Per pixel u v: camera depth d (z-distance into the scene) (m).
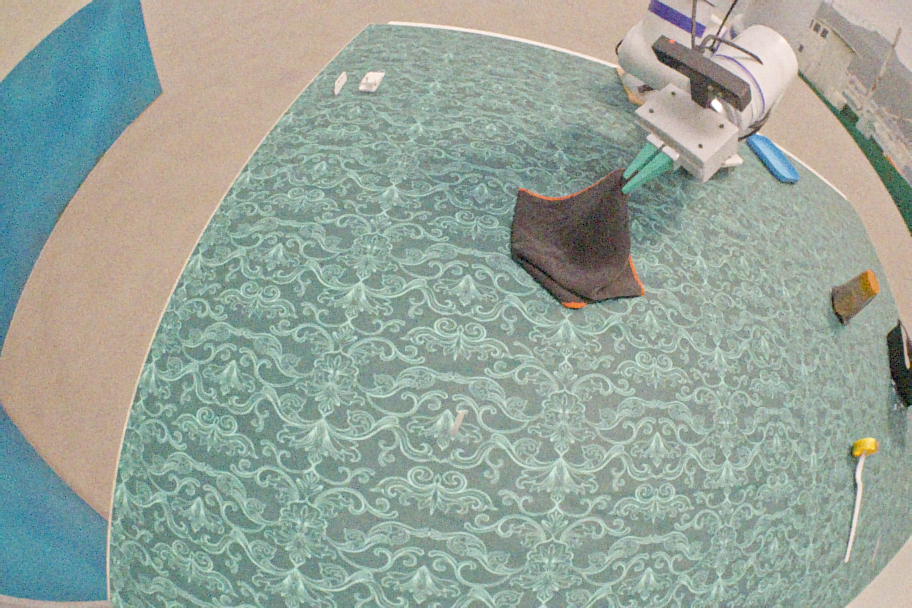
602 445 0.361
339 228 0.451
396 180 0.501
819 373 0.442
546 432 0.363
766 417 0.393
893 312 0.612
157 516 0.252
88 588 0.273
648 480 0.345
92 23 0.861
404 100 0.605
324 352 0.374
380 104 0.593
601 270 0.434
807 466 0.357
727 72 0.264
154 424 0.300
